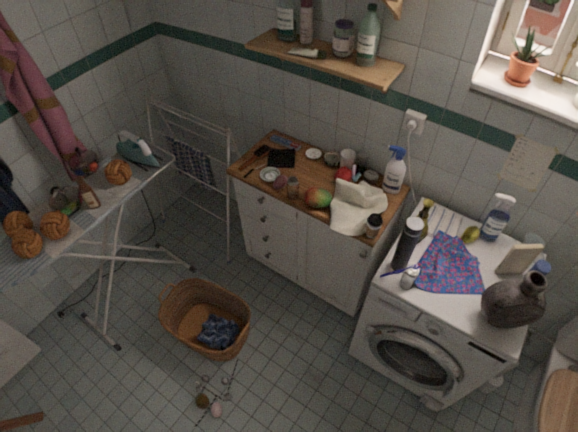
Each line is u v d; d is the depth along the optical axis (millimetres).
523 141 1229
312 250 1882
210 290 2140
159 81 2200
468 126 1328
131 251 2534
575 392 1405
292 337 2115
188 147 2056
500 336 1217
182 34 1917
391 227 1758
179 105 2403
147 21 1929
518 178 1333
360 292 1875
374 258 1728
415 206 1765
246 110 2038
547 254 1464
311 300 2266
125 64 1945
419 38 1219
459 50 1163
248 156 1860
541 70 1249
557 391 1420
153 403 1882
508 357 1182
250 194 1875
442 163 1510
